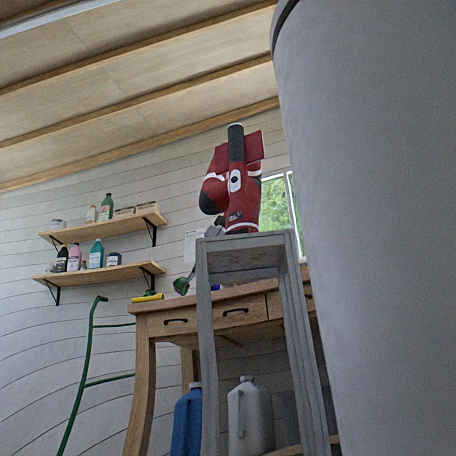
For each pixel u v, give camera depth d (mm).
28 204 3196
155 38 2678
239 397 1562
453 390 204
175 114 3217
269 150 3050
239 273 1713
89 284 2620
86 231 2764
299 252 2505
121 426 2018
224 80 2986
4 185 3321
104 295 2548
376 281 275
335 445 1776
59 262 2635
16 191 3316
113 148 3327
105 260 2731
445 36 355
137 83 2928
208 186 1954
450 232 256
